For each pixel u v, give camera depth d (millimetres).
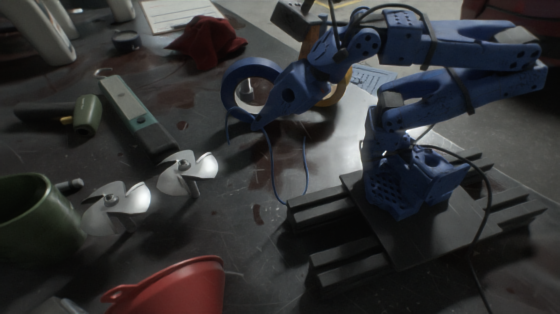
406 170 353
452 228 361
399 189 383
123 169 497
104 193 378
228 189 465
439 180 316
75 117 543
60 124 581
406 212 360
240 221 424
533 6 1915
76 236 387
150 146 486
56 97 645
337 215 395
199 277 271
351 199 399
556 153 1745
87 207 444
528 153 1748
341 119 585
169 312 250
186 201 450
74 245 387
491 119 1971
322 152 521
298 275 370
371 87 1928
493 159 1717
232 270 375
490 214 382
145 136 503
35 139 550
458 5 3407
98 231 347
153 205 446
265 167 496
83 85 678
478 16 2201
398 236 354
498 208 396
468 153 458
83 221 355
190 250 395
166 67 730
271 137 549
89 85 678
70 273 375
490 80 281
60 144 541
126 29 891
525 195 403
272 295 354
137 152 525
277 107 310
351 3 3474
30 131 566
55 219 354
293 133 557
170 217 431
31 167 502
